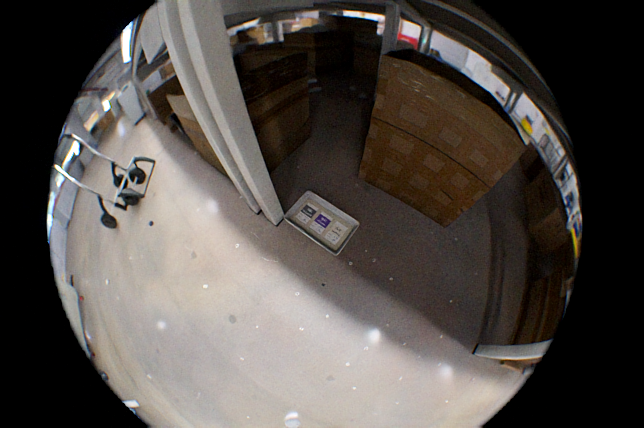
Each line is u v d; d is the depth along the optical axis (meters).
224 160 0.408
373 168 0.655
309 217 0.675
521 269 0.483
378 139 0.531
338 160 0.808
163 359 0.378
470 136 0.303
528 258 0.498
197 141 0.657
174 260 0.607
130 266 0.574
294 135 0.764
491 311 0.437
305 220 0.670
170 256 0.614
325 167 0.790
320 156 0.822
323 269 0.597
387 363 0.429
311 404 0.362
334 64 1.344
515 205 0.684
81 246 0.580
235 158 0.367
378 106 0.431
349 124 0.939
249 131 0.312
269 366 0.440
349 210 0.693
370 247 0.625
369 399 0.359
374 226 0.660
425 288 0.543
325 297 0.554
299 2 0.211
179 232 0.666
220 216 0.696
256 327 0.507
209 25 0.093
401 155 0.525
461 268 0.559
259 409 0.336
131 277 0.547
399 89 0.343
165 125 1.193
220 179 0.786
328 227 0.657
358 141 0.869
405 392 0.351
